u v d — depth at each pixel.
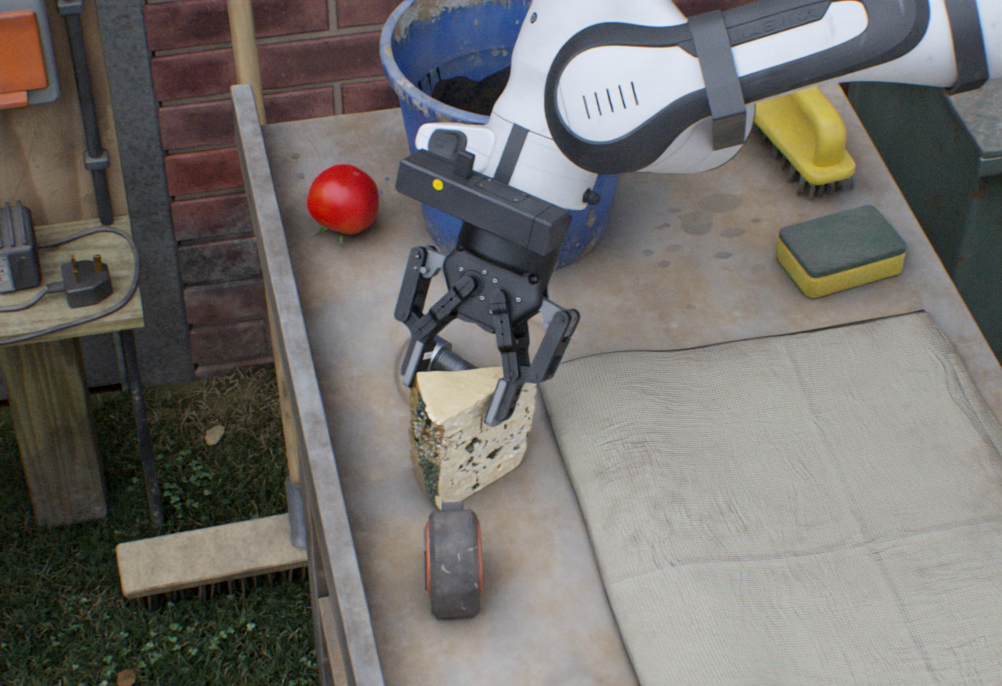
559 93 1.329
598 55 1.316
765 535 1.540
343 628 1.418
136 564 2.413
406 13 1.723
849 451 1.604
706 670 1.422
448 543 1.448
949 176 2.277
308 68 2.479
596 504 1.553
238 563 2.427
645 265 1.770
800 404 1.637
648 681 1.431
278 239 1.714
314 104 2.519
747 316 1.724
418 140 1.486
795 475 1.585
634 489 1.557
